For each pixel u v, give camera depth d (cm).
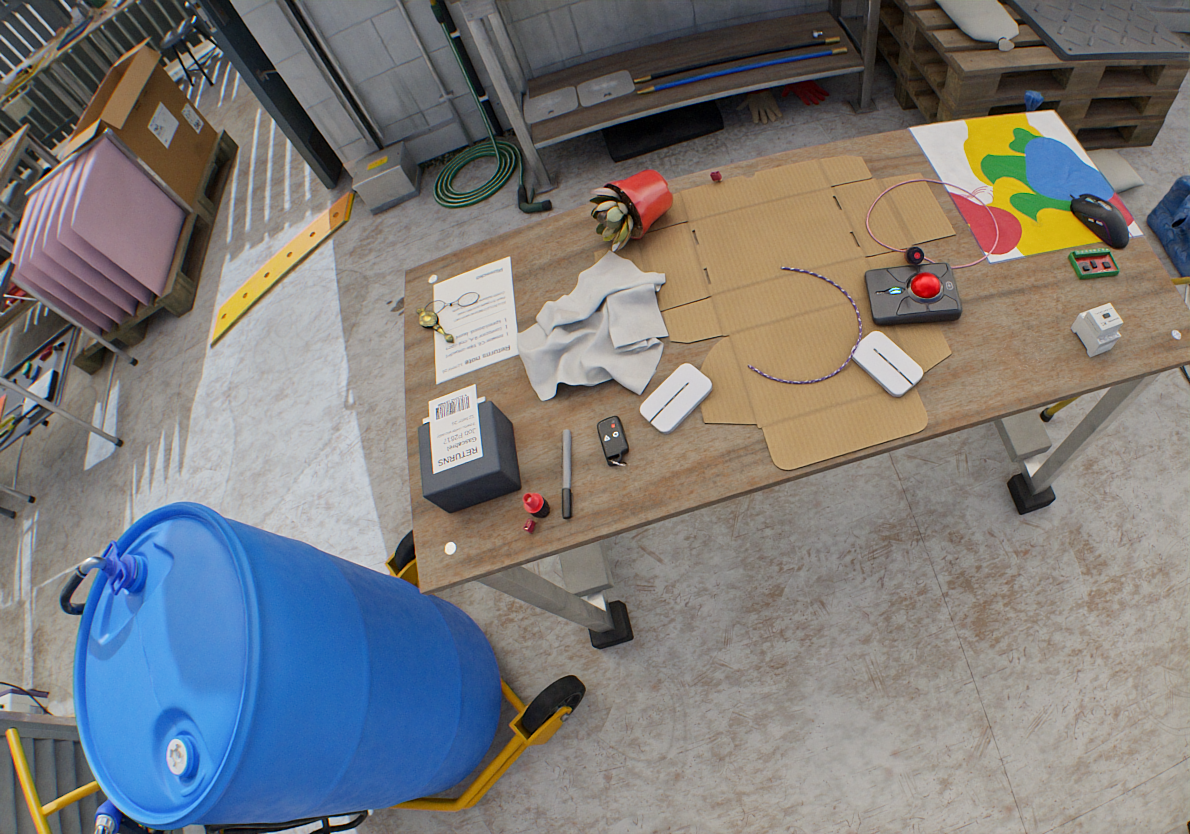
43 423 174.7
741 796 143.8
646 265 94.3
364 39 154.5
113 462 170.9
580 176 205.3
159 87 166.8
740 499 167.1
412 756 102.6
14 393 142.5
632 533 164.0
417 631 109.1
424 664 107.2
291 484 168.0
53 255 131.4
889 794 144.1
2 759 72.2
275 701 68.4
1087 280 94.7
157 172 171.7
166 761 59.9
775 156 102.4
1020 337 90.8
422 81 180.2
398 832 137.5
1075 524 165.5
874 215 97.6
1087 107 190.1
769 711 150.3
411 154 206.1
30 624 148.2
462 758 123.0
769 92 217.4
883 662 154.2
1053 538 164.2
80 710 60.2
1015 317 92.0
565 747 146.6
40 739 84.8
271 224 205.8
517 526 81.2
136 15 215.9
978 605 158.6
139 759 58.3
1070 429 174.3
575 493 82.7
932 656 154.6
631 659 153.8
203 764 60.4
